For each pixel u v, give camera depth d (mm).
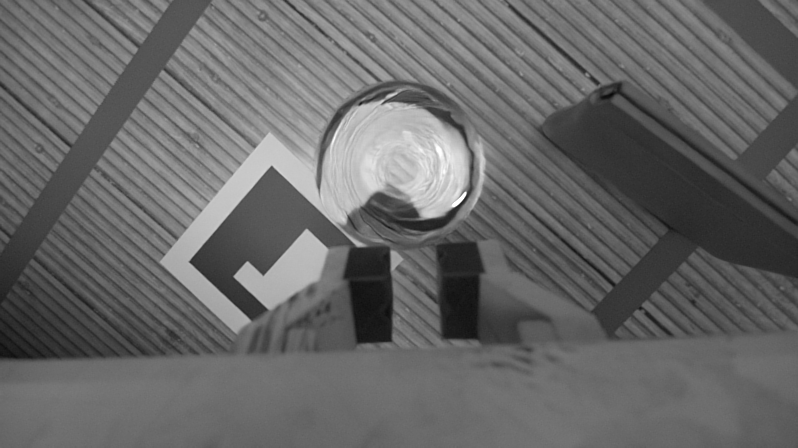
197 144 228
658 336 222
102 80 228
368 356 61
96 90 229
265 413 52
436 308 229
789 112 203
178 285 239
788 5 198
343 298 93
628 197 215
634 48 206
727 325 218
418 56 214
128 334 245
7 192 240
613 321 223
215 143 227
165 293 240
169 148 230
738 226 143
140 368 60
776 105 204
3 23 228
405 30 213
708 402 50
